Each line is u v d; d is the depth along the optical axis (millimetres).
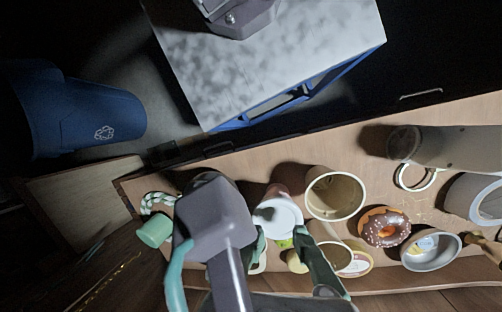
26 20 1187
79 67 1253
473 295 221
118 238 893
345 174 199
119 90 1103
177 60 361
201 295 405
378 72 835
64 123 714
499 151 105
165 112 1233
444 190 234
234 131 1167
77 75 1289
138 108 1190
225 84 359
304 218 316
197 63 354
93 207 925
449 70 735
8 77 506
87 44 1152
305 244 132
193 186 298
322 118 1001
